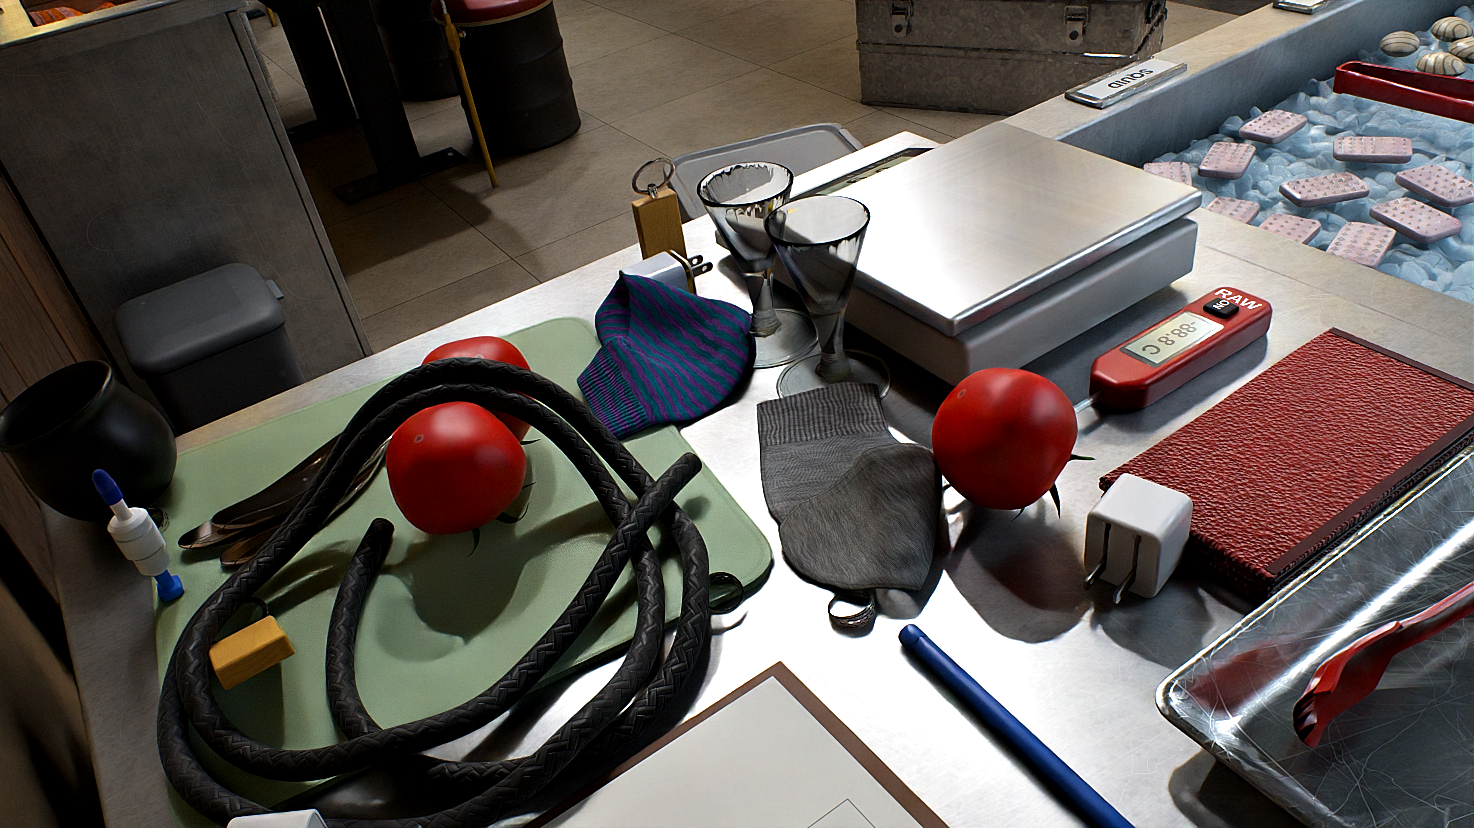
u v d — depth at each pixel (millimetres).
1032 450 455
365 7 2985
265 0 2794
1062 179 637
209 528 550
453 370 519
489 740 435
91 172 1797
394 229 3002
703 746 414
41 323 1280
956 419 471
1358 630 416
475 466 485
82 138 1769
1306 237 762
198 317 1748
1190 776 383
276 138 1946
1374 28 1047
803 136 2318
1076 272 584
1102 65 2869
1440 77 909
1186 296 622
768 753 408
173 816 420
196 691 444
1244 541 444
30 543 670
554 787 413
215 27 1805
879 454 483
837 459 542
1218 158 875
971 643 442
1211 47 966
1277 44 970
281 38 4739
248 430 630
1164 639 431
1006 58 2976
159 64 1783
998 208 619
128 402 563
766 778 399
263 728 450
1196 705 388
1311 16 994
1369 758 374
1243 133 908
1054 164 654
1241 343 569
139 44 1756
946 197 638
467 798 414
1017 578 467
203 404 1750
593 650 460
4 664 560
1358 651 387
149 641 506
